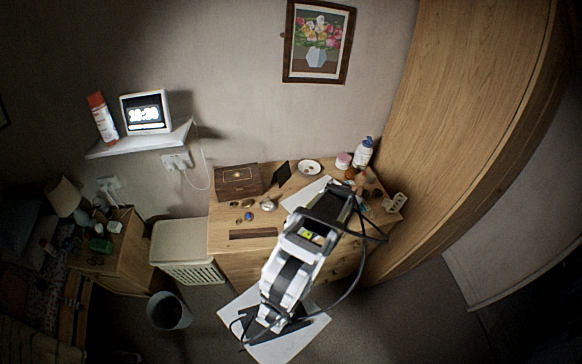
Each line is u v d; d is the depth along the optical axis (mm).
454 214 606
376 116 939
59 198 537
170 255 892
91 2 296
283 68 680
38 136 488
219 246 623
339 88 798
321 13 564
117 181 832
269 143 922
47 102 429
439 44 524
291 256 294
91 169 741
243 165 822
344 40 647
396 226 934
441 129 617
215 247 618
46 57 315
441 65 548
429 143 689
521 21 185
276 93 762
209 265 957
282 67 692
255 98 757
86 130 607
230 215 723
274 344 455
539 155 579
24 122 397
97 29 377
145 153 789
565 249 314
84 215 725
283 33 601
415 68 683
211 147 864
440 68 556
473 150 485
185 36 527
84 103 530
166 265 847
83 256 643
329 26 602
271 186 852
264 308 402
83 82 475
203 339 921
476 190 517
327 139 978
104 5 331
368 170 977
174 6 442
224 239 645
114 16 378
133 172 837
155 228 994
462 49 435
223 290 1212
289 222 300
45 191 500
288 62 667
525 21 173
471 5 323
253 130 856
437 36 519
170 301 991
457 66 479
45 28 238
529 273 560
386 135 970
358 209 407
